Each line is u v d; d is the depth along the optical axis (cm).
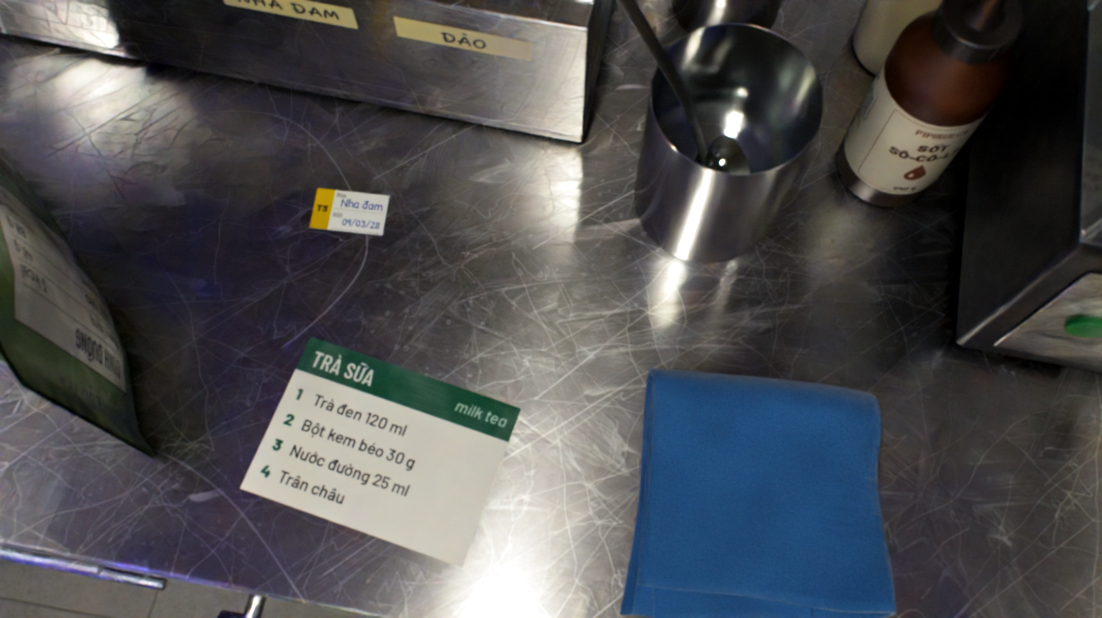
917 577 62.6
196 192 70.8
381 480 64.1
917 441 65.4
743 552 61.8
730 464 63.7
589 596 61.9
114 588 148.7
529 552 62.8
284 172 71.4
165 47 71.0
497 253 69.5
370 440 64.9
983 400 66.4
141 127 72.4
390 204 70.7
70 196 70.5
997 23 55.5
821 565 61.6
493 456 64.7
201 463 64.4
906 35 59.8
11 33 73.7
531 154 72.1
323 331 67.5
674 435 64.0
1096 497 64.4
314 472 64.2
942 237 70.3
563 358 67.0
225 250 69.3
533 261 69.3
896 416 66.0
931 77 58.3
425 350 67.1
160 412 65.5
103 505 63.5
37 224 59.5
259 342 67.1
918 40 58.7
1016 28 55.7
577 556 62.7
